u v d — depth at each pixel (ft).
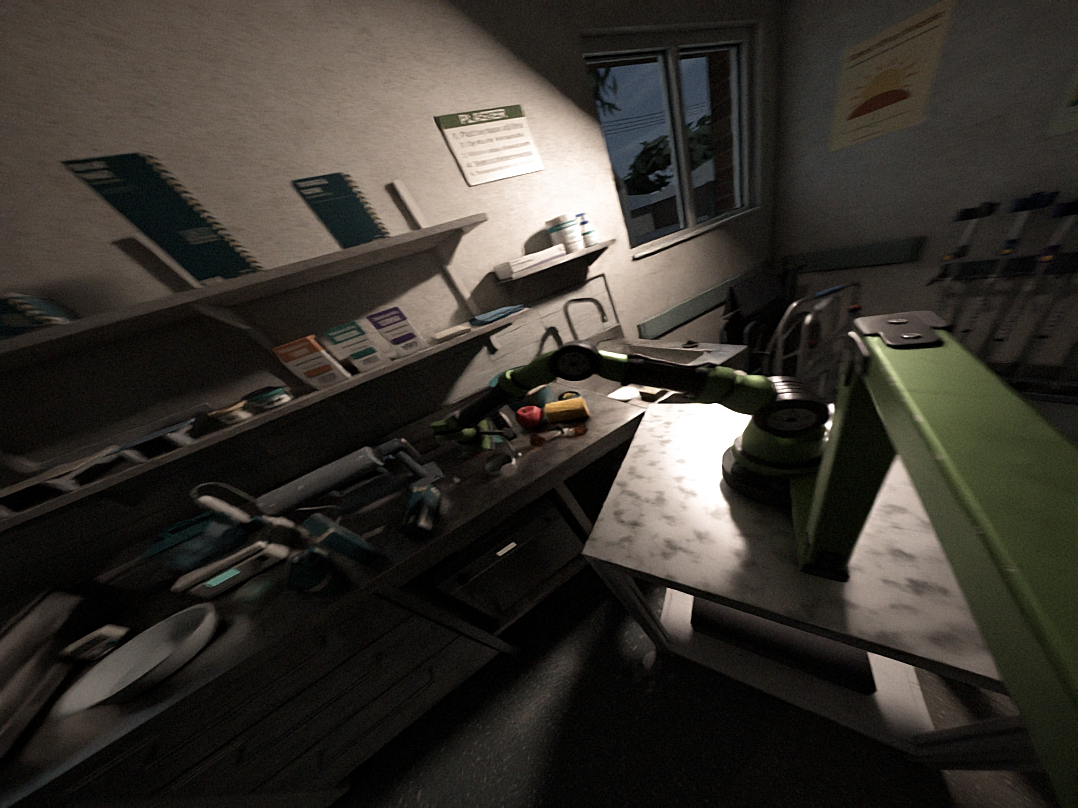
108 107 2.034
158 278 2.407
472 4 2.738
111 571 2.561
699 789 2.456
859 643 1.164
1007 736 1.385
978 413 0.343
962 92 3.827
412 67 2.692
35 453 2.417
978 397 0.361
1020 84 3.550
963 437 0.324
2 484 2.391
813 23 4.257
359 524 2.749
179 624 2.207
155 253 2.318
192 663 1.974
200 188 2.349
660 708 2.922
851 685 2.322
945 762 1.945
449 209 3.223
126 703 1.862
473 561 2.840
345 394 3.370
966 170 4.169
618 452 5.774
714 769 2.520
